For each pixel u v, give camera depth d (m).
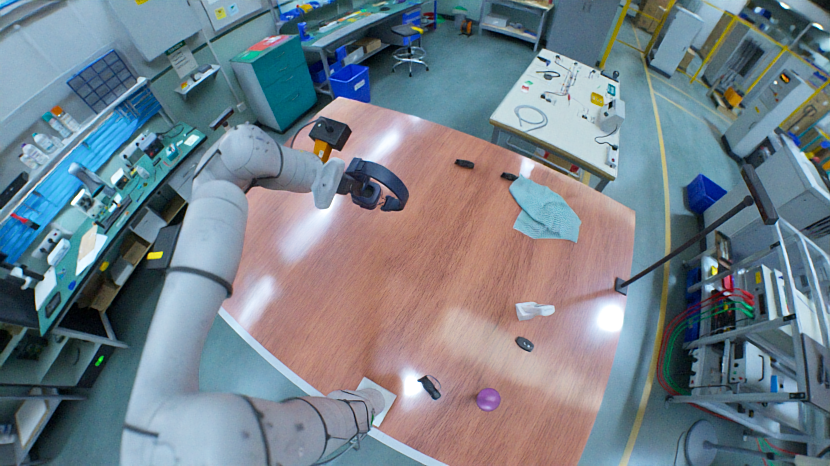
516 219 1.073
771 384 0.897
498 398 0.643
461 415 0.728
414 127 1.338
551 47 3.660
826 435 0.745
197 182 0.235
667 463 1.129
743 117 2.550
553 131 1.412
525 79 1.707
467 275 0.957
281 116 2.446
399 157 1.229
